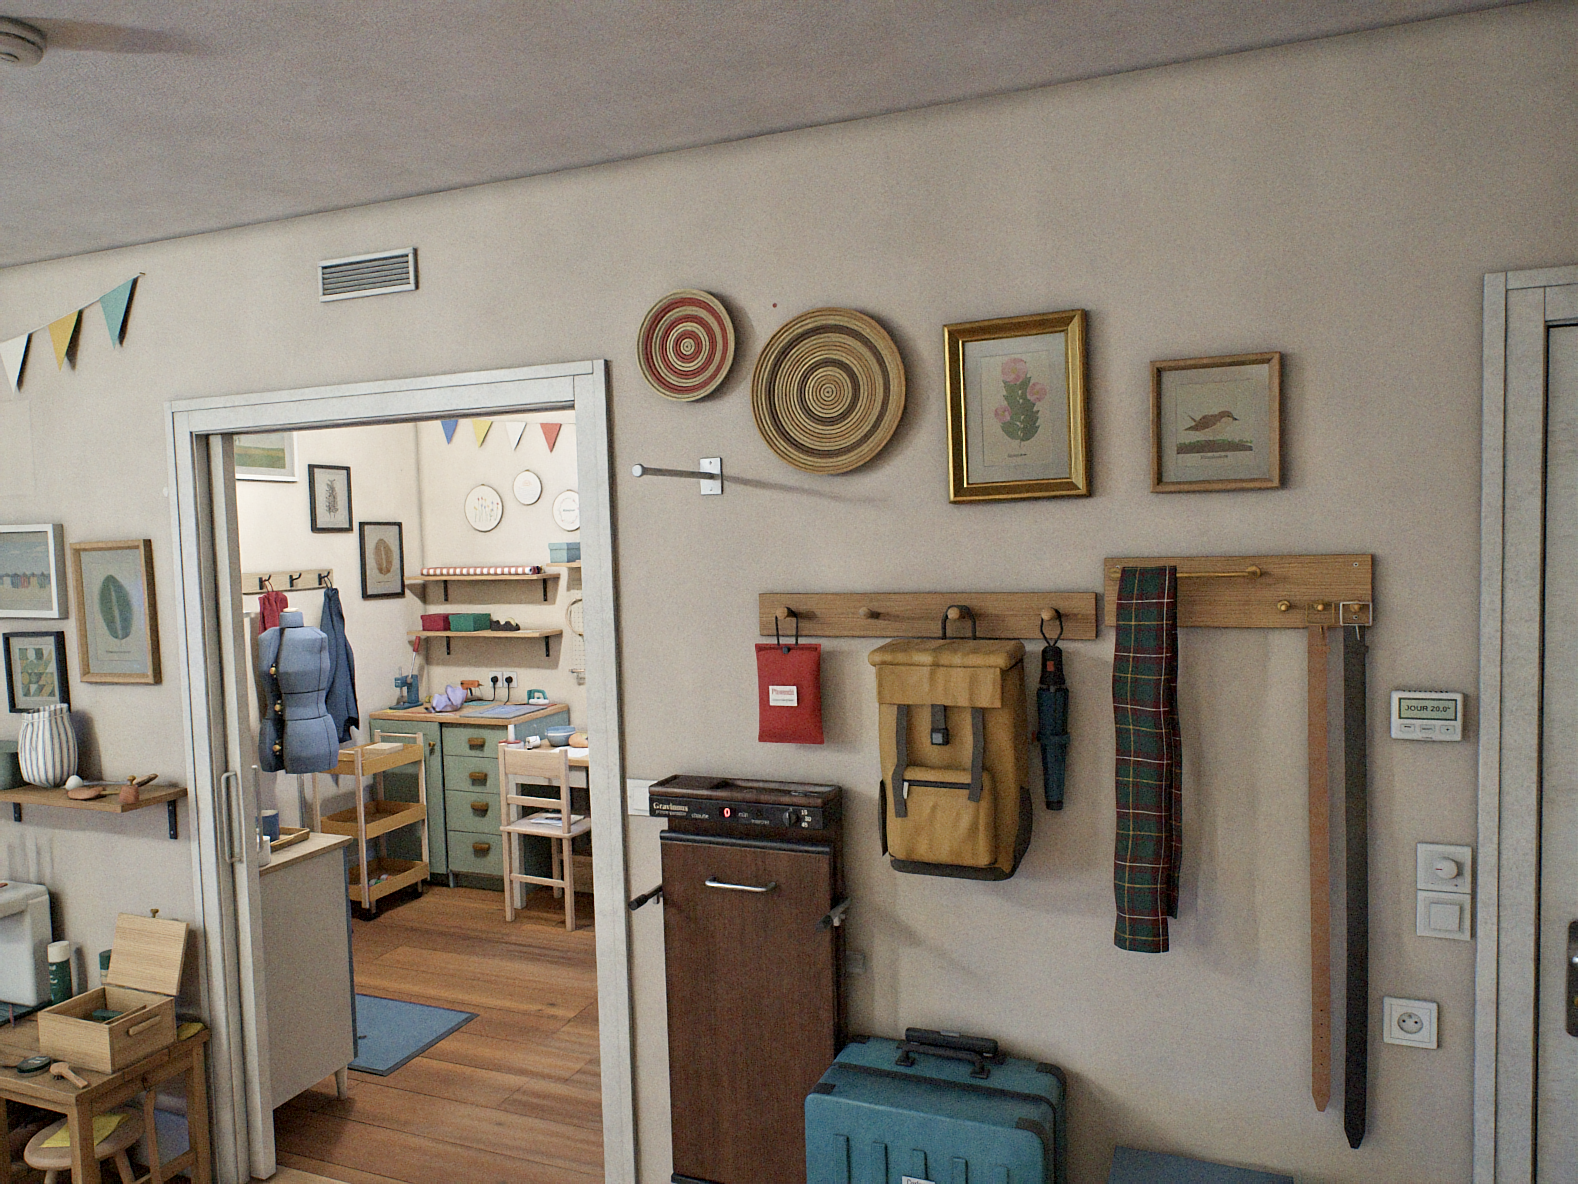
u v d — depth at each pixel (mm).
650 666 2493
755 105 2139
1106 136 2051
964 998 2268
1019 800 2033
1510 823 1872
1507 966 1888
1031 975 2212
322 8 1702
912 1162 2018
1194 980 2094
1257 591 1990
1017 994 2225
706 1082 2405
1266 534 1994
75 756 3139
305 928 3404
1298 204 1939
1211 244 1996
